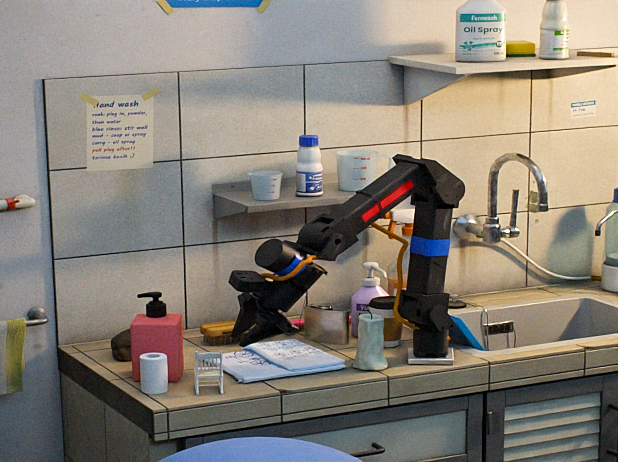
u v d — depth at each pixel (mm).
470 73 3464
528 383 3148
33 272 3169
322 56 3319
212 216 3291
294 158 3338
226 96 3243
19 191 3119
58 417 3263
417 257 3047
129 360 3116
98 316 3239
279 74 3279
